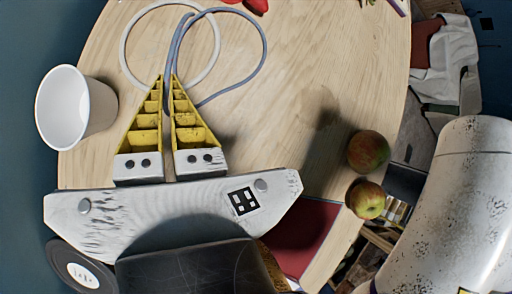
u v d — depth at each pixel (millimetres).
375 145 234
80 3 118
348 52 264
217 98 214
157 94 107
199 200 62
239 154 234
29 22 51
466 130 57
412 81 1288
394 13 298
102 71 161
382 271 87
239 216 63
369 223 1696
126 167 63
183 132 90
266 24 215
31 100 101
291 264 299
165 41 181
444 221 56
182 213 57
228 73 212
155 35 175
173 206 57
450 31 808
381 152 232
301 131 257
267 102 234
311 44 240
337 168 293
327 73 256
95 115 119
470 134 54
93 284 108
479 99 1176
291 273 306
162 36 178
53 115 105
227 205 65
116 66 166
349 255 1595
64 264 93
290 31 227
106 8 142
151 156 71
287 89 240
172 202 58
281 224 270
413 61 1261
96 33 146
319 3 233
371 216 270
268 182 78
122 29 158
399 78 324
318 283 357
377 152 232
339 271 1727
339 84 267
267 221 66
